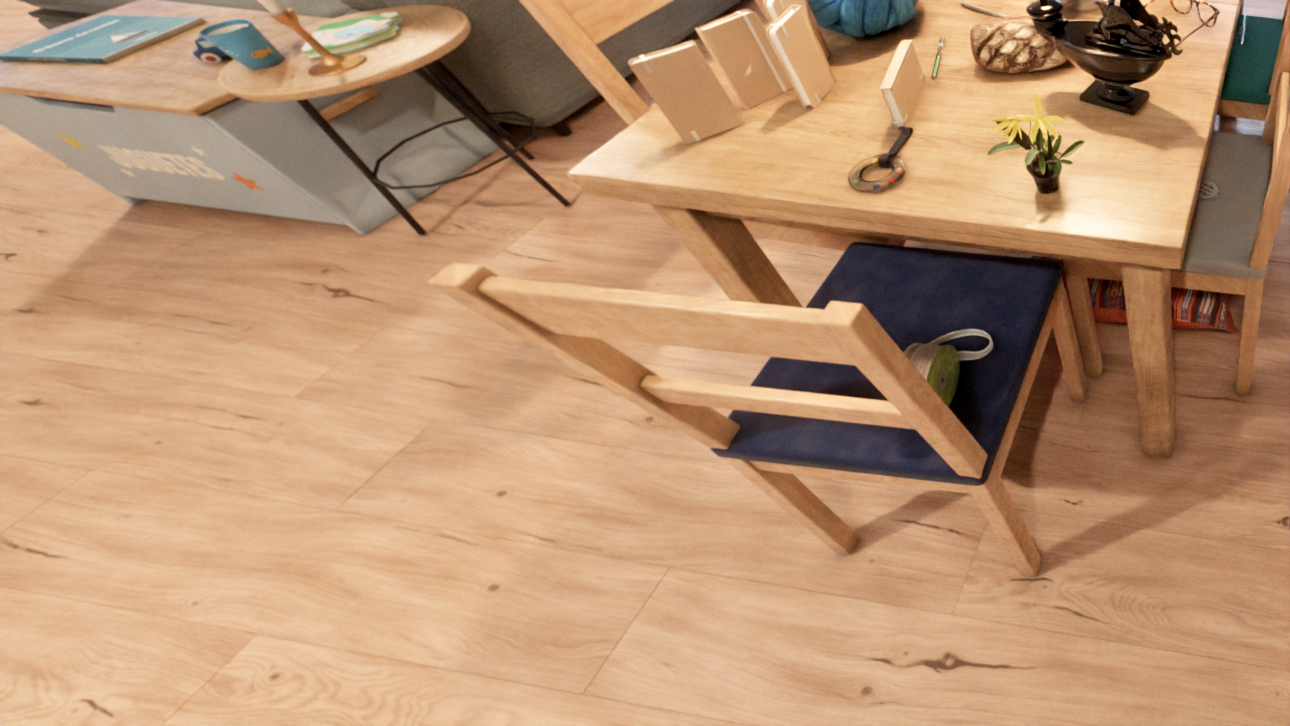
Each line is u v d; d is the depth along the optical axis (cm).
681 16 238.4
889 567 120.1
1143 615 115.9
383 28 152.5
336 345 150.1
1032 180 91.2
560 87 200.8
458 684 105.4
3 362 144.2
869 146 95.5
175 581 114.6
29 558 116.4
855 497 129.1
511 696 104.5
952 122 100.5
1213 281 120.6
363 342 151.0
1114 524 127.1
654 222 182.1
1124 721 104.8
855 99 104.1
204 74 153.4
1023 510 128.7
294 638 109.1
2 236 170.4
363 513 123.8
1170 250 83.3
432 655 108.1
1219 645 112.9
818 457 88.5
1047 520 127.2
